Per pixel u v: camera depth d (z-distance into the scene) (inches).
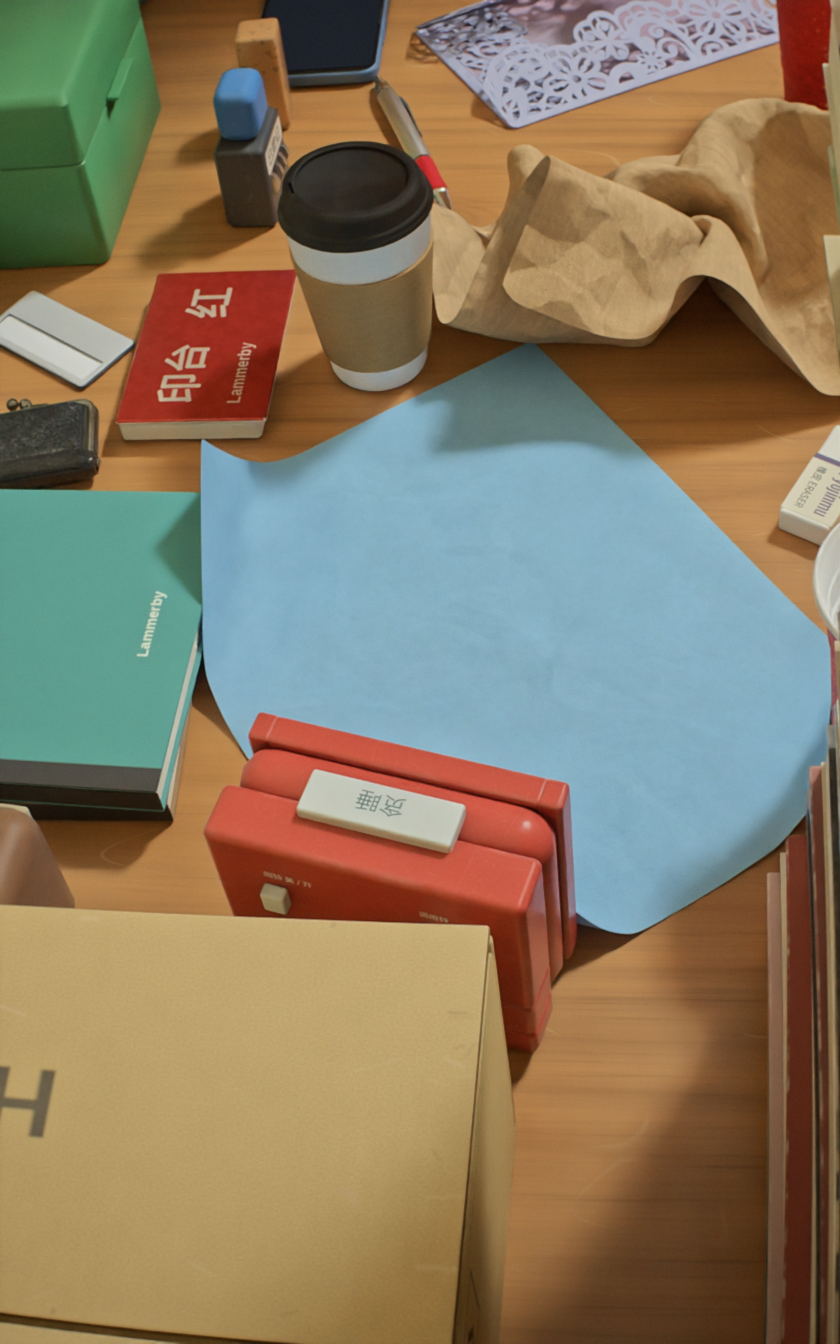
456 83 38.32
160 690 27.63
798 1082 21.94
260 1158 18.47
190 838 27.30
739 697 27.91
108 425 32.80
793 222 33.06
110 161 35.23
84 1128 18.82
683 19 39.22
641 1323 22.20
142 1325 17.42
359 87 38.55
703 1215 23.02
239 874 22.99
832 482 29.75
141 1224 18.11
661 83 37.74
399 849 22.04
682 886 26.02
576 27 37.91
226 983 19.75
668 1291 22.43
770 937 23.89
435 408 32.23
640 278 30.81
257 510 30.77
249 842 22.31
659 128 36.74
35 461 31.45
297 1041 19.26
